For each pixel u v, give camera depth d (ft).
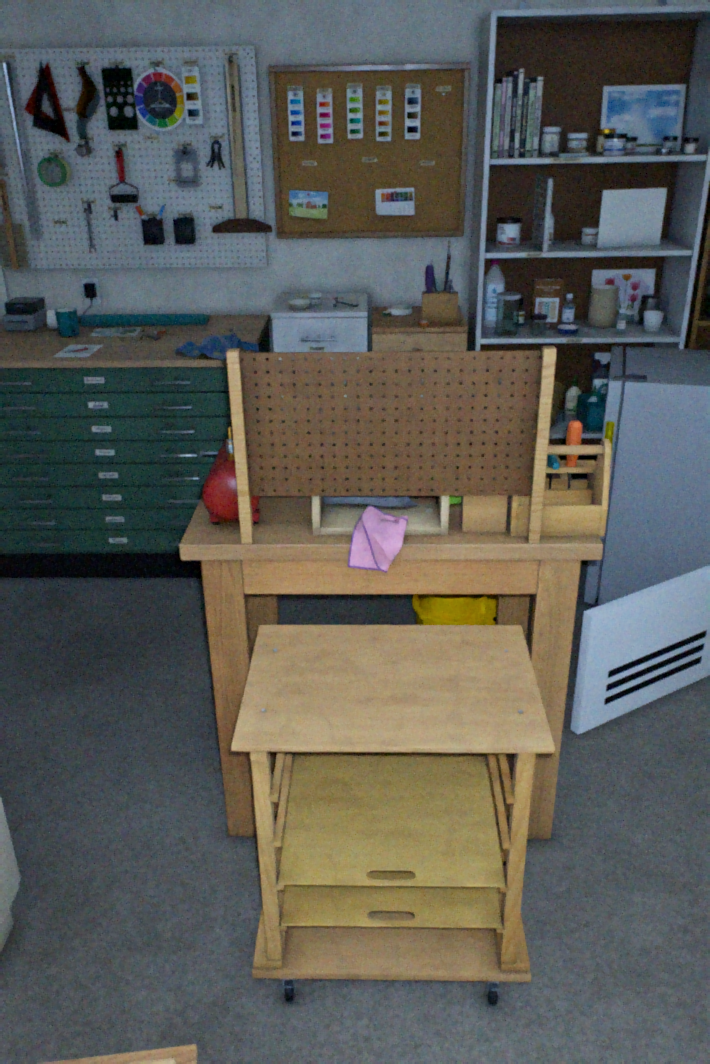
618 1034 5.800
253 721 5.228
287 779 5.884
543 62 10.784
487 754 6.117
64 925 6.630
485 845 5.794
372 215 11.587
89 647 10.042
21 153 11.300
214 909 6.737
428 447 5.909
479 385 5.714
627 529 10.151
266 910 5.664
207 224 11.658
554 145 10.902
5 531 11.121
